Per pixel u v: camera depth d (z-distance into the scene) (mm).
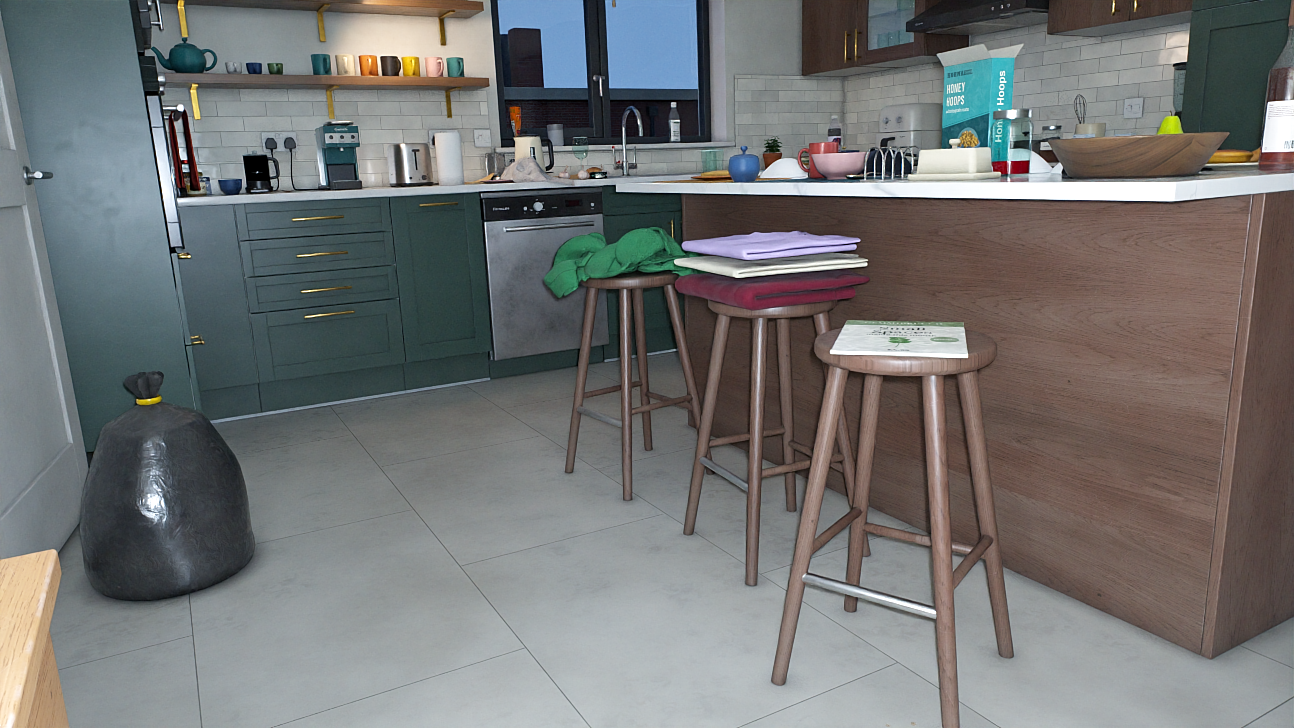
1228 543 1634
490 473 2861
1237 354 1558
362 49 4091
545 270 4095
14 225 2348
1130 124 3943
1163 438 1697
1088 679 1632
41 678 562
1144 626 1788
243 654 1829
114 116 2632
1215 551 1641
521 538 2348
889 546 2215
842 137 5559
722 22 5023
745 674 1687
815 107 5414
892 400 2329
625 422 2568
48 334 2507
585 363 2743
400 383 3934
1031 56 4326
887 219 2253
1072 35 3940
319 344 3679
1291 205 1531
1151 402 1708
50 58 2533
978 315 2042
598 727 1545
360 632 1898
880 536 2275
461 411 3614
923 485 2274
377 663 1775
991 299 2004
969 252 2039
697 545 2263
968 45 4629
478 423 3433
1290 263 1564
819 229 2489
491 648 1814
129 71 2630
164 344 2803
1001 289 1976
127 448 2052
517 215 3977
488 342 4035
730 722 1545
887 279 2283
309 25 3965
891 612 1896
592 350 4386
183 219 3347
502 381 4100
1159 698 1569
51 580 576
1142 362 1712
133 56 2629
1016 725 1509
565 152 4664
